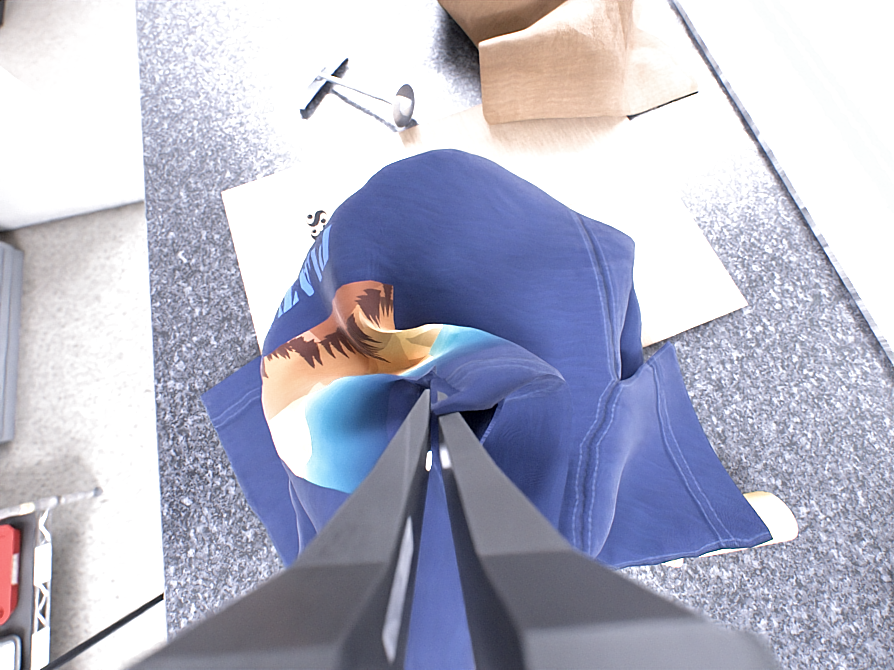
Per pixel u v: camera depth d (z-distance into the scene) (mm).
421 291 160
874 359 202
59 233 1345
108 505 1091
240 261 225
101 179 1223
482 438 131
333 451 130
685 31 269
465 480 72
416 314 164
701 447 180
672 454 179
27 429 1158
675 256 217
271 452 190
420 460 82
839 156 232
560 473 133
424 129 247
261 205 235
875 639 168
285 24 282
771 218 227
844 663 166
